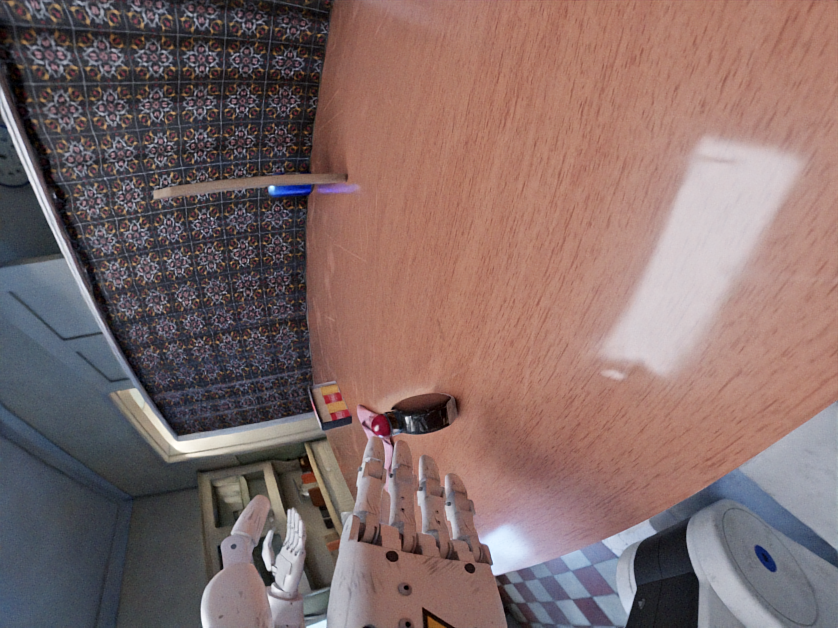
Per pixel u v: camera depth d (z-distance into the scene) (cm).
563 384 13.8
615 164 9.1
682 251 7.4
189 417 91.1
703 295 6.9
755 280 5.2
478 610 6.9
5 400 63.4
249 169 61.4
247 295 80.4
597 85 8.4
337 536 161.2
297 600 32.0
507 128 13.9
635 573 22.6
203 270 68.2
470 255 19.4
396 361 33.1
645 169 8.0
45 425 80.8
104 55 26.2
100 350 78.8
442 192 20.8
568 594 83.3
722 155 5.3
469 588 7.9
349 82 35.7
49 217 32.9
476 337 20.1
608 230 10.3
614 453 10.8
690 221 6.9
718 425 6.4
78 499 95.4
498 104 13.9
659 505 8.2
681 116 6.0
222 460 176.9
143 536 124.8
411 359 29.7
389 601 6.5
